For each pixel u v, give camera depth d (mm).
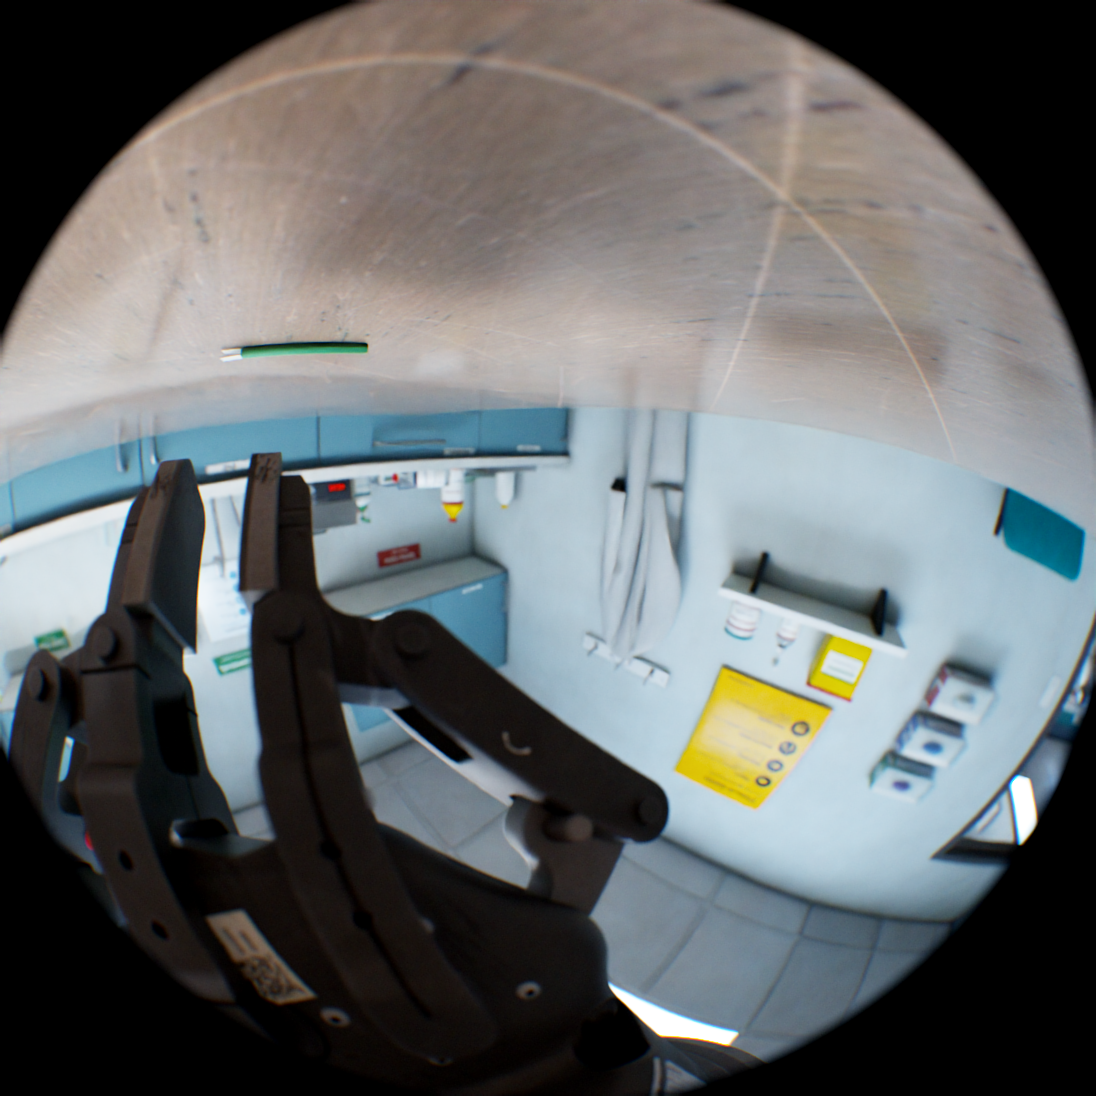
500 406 456
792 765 844
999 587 313
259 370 128
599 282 66
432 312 89
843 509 702
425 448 908
